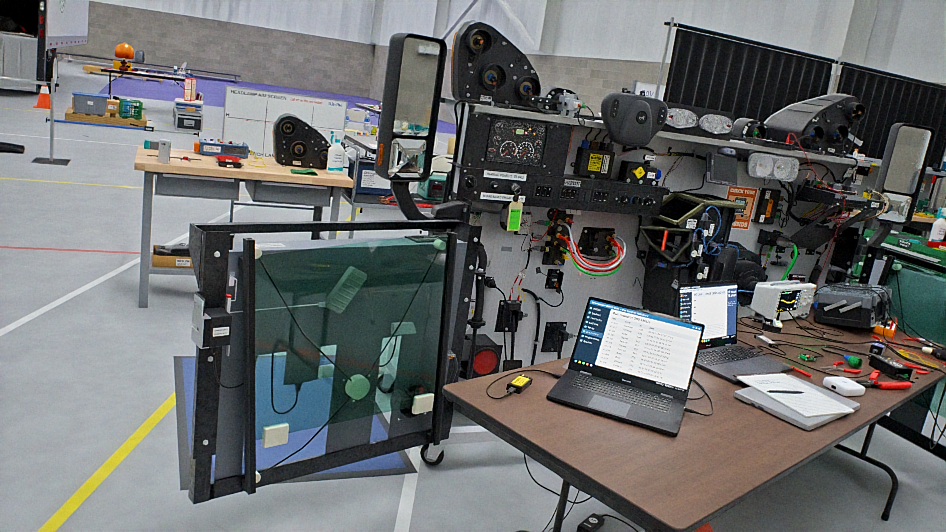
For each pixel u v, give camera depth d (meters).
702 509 1.559
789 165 3.501
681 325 2.183
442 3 26.428
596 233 3.280
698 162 3.434
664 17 15.131
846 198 3.495
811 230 3.664
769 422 2.074
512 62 2.951
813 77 7.996
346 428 2.516
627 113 2.987
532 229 3.103
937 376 2.739
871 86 8.331
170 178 4.084
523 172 2.968
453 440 2.946
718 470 1.744
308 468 2.447
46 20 13.556
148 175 4.035
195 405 2.123
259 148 6.101
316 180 4.333
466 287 2.700
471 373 2.900
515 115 2.880
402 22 31.523
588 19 17.857
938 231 5.125
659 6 15.321
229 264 2.067
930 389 3.421
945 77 9.551
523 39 21.004
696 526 1.509
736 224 3.630
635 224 3.395
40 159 8.090
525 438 1.764
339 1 33.753
